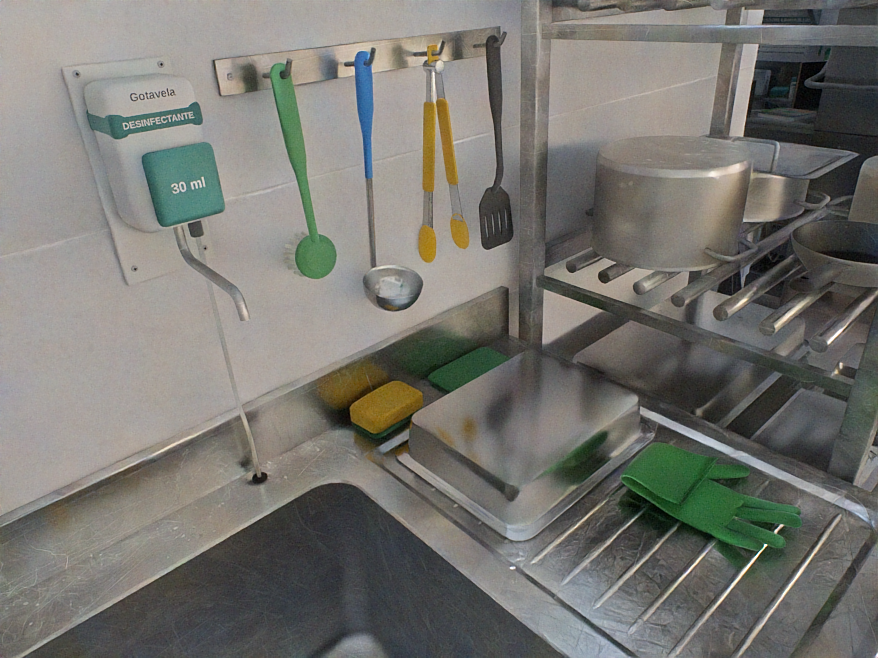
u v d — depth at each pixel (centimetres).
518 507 80.8
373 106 85.2
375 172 95.0
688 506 82.3
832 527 79.8
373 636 103.3
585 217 135.4
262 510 86.8
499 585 74.1
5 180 64.5
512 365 104.7
